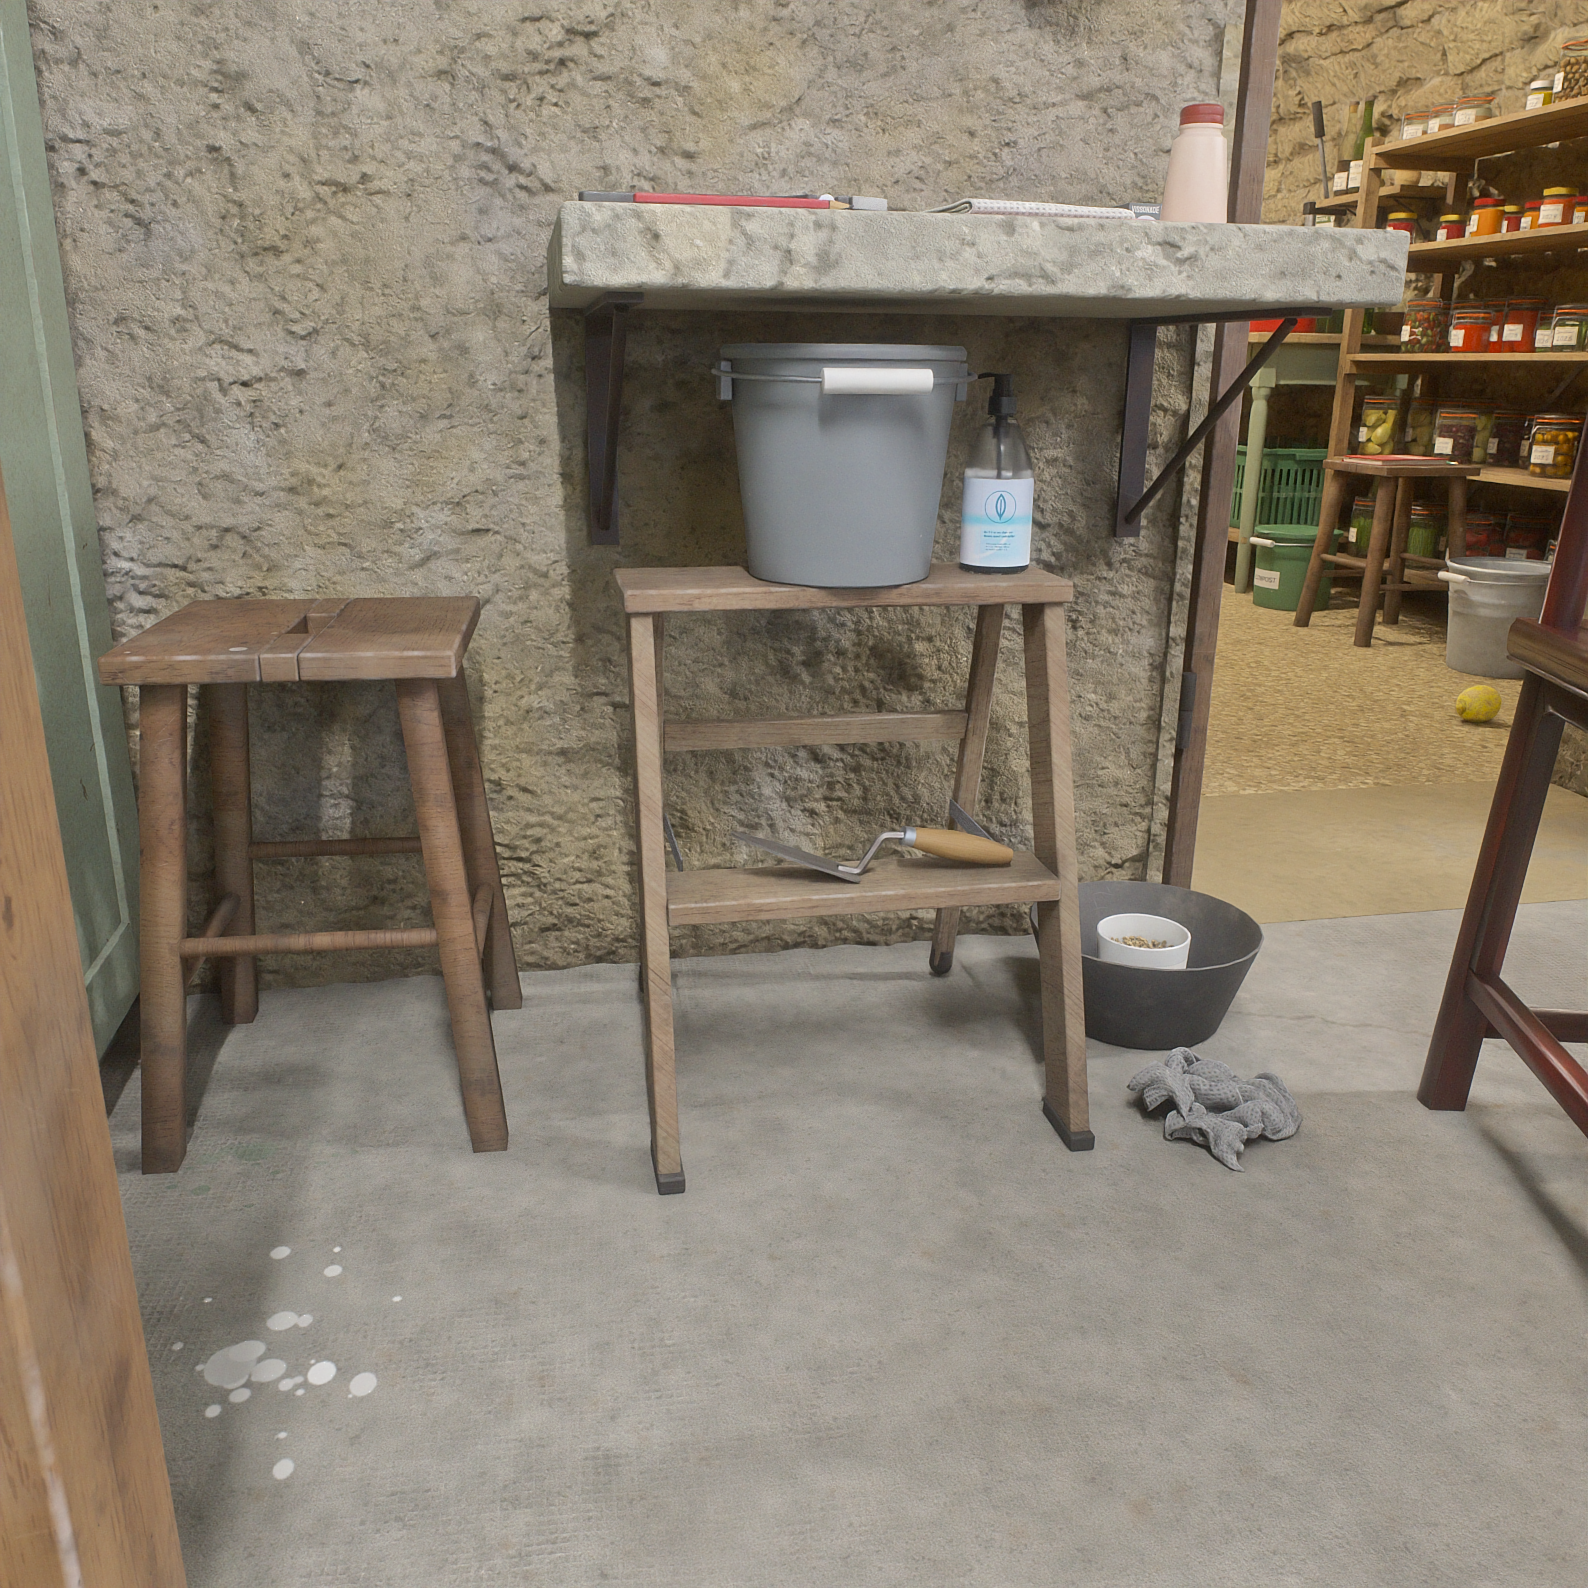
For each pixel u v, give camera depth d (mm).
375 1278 1058
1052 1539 827
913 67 1383
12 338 1106
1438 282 4053
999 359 1493
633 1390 945
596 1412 925
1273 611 4041
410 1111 1296
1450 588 3254
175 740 1117
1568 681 1070
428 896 1542
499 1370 963
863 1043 1436
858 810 1624
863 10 1361
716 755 1564
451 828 1165
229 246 1311
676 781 1565
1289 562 4007
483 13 1290
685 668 1524
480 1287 1049
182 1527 828
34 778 387
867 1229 1126
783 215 1017
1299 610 3791
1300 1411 931
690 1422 917
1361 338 4123
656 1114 1173
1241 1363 976
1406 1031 1472
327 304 1341
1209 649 1685
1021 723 1628
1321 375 4196
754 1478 871
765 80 1359
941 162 1415
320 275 1332
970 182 1427
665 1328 1007
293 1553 811
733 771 1576
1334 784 2353
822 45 1367
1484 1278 1070
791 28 1356
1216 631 1679
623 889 1590
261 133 1289
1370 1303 1040
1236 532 4430
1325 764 2472
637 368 1423
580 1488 862
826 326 1442
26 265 1141
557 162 1342
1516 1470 881
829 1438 905
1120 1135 1268
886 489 1155
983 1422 920
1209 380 1538
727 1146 1244
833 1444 900
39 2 1225
